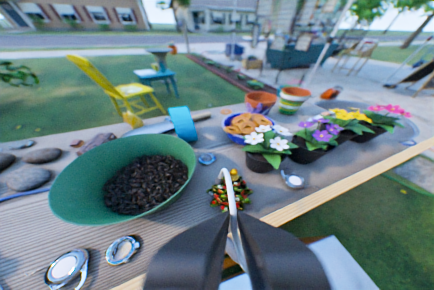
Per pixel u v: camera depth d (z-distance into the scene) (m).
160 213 0.284
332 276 0.291
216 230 0.075
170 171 0.340
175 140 0.340
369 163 0.401
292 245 0.057
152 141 0.355
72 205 0.229
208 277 0.071
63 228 0.260
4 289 0.200
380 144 0.468
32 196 0.305
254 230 0.074
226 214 0.107
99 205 0.267
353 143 0.468
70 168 0.264
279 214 0.187
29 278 0.209
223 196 0.243
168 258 0.051
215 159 0.392
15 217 0.272
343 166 0.390
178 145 0.343
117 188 0.300
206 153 0.417
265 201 0.308
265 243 0.059
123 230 0.259
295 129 0.524
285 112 0.602
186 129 0.367
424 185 1.182
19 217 0.272
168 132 0.492
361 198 1.081
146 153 0.372
